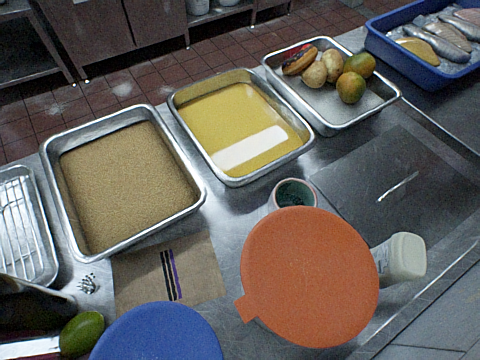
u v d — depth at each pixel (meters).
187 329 0.313
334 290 0.321
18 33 2.063
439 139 0.720
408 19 0.919
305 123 0.606
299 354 0.431
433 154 0.647
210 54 2.292
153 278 0.484
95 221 0.512
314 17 2.652
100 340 0.304
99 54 1.923
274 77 0.717
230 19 2.589
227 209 0.562
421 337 0.321
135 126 0.637
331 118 0.669
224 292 0.476
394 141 0.665
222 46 2.356
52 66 1.879
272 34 2.475
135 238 0.458
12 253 0.500
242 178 0.526
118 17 1.808
